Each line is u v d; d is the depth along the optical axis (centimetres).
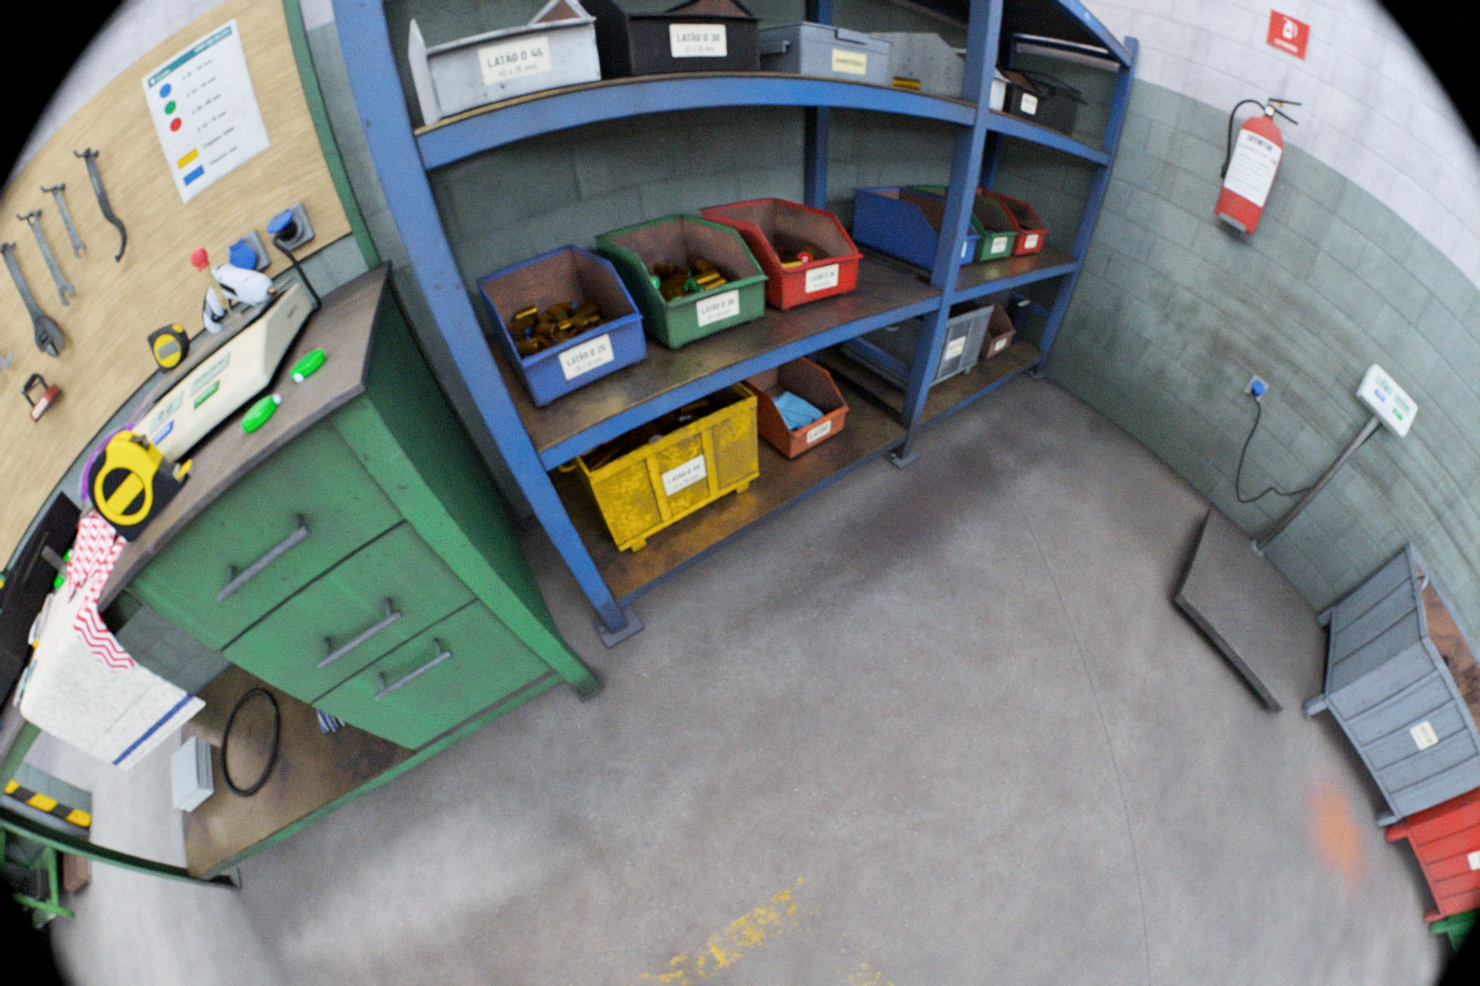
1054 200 132.8
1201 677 92.0
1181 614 105.6
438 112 30.9
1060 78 93.7
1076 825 75.7
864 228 114.7
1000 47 97.2
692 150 89.1
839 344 170.5
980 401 170.0
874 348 133.4
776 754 93.5
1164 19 45.3
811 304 91.8
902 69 71.2
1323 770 60.3
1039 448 152.5
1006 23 79.2
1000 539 127.1
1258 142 46.1
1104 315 144.3
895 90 51.8
